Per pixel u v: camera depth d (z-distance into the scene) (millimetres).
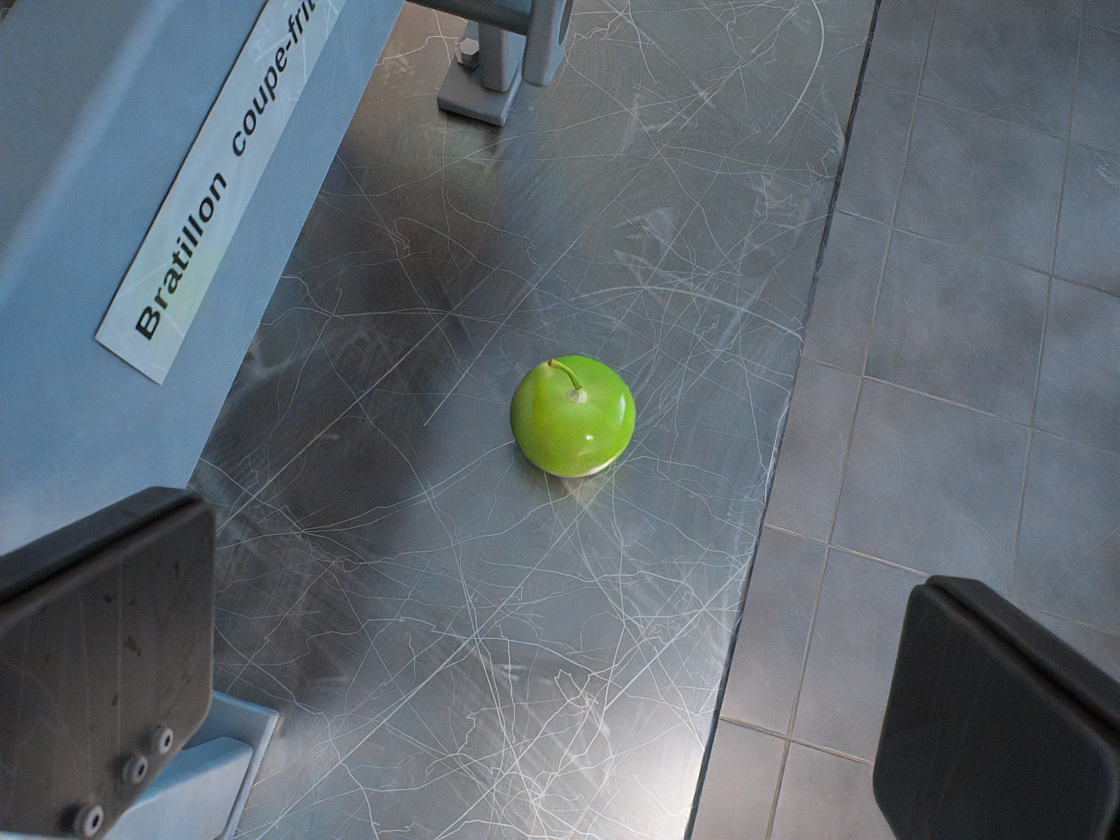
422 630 301
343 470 316
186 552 88
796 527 1218
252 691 291
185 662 90
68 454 123
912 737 88
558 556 312
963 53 1490
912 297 1340
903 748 90
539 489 319
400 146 358
